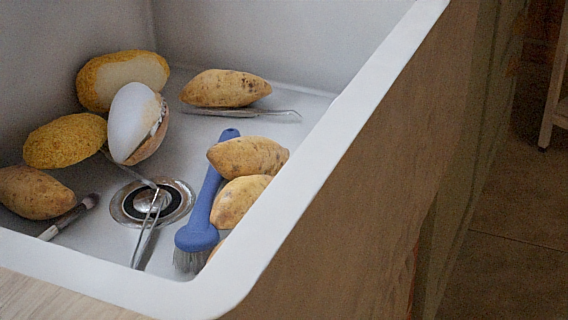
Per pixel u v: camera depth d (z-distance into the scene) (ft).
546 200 6.245
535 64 8.439
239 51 3.105
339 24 2.884
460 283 5.338
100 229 2.285
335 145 1.391
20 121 2.501
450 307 5.130
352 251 1.626
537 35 8.213
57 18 2.571
